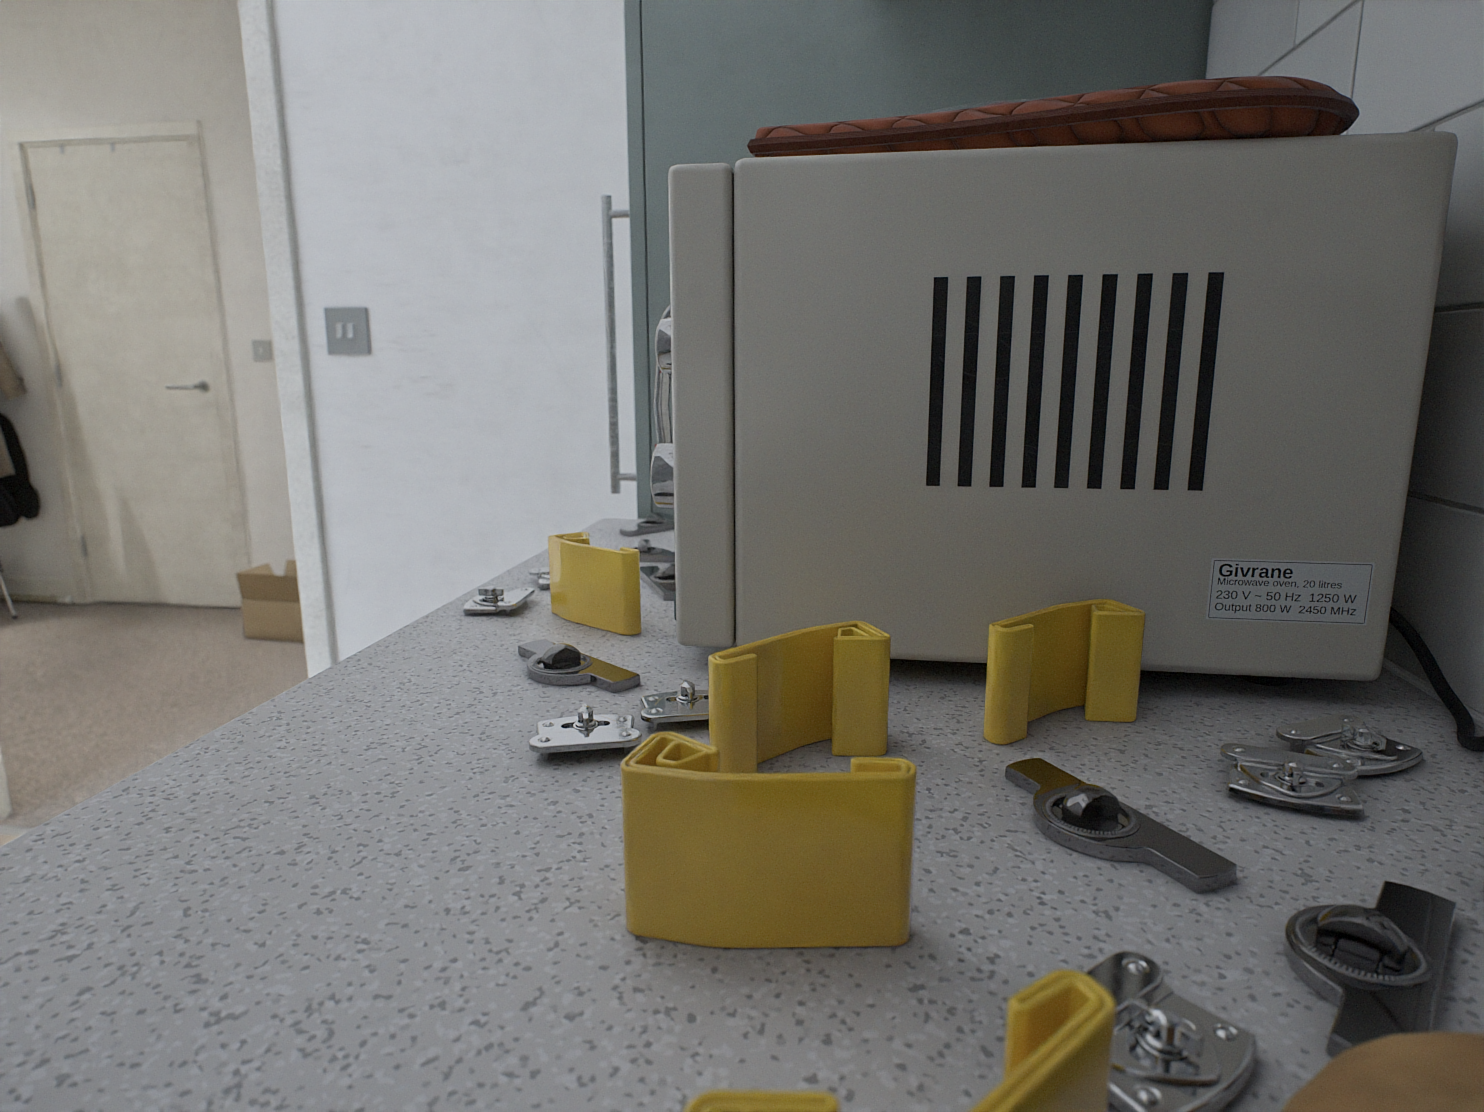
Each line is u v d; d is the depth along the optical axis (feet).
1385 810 1.151
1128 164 1.384
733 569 1.625
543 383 5.406
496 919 0.930
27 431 13.276
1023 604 1.542
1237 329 1.406
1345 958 0.836
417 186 5.290
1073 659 1.475
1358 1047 0.578
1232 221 1.377
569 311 5.295
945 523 1.536
